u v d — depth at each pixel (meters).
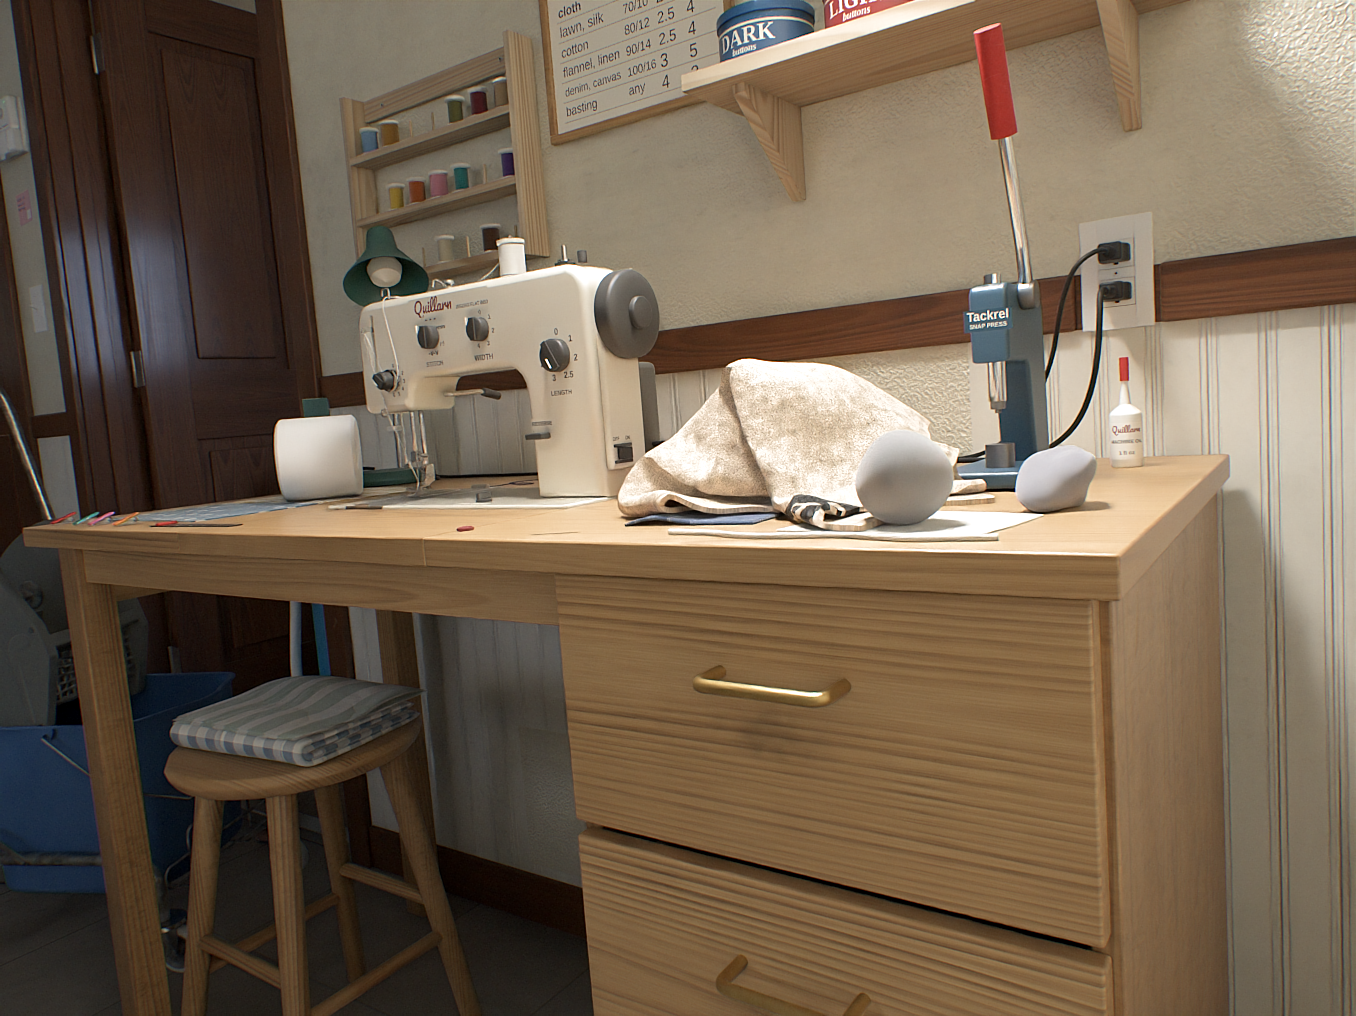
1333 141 0.880
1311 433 0.916
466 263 1.463
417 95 1.537
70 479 2.440
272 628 2.700
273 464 2.705
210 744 1.191
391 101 1.573
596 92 1.339
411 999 1.428
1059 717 0.510
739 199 1.239
